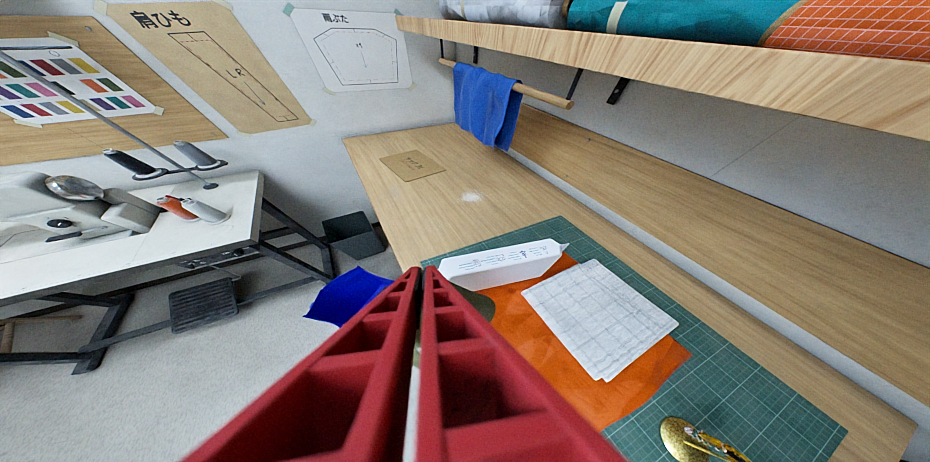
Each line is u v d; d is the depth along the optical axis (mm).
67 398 909
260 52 679
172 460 791
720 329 415
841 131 272
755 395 341
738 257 414
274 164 978
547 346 386
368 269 1382
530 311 430
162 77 644
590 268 495
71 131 659
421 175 775
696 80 201
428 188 723
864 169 271
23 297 551
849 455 298
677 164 431
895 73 130
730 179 377
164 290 1257
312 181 1123
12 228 694
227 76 694
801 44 165
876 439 310
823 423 319
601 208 634
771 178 338
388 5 706
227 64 673
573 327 395
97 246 649
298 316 1165
